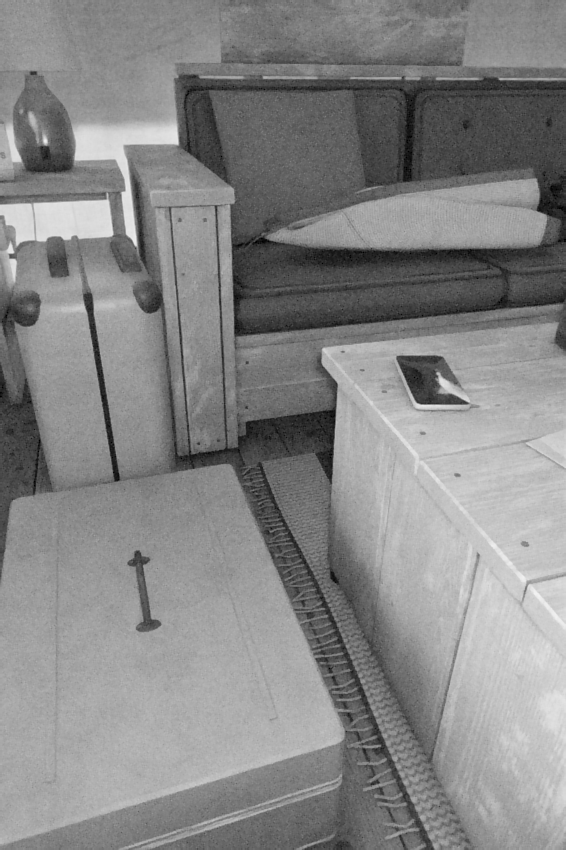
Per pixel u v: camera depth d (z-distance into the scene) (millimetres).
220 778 602
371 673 940
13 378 1643
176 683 690
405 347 936
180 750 623
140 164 1436
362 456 891
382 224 1437
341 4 1749
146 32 1766
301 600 1079
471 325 1521
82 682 690
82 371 938
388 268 1462
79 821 567
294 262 1471
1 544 1194
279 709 663
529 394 803
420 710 810
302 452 1490
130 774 601
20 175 1501
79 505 967
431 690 768
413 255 1538
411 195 1491
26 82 1487
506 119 1899
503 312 1519
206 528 922
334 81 1808
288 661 717
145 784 593
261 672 702
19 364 1746
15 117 1499
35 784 592
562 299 1549
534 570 522
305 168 1593
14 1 1337
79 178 1470
